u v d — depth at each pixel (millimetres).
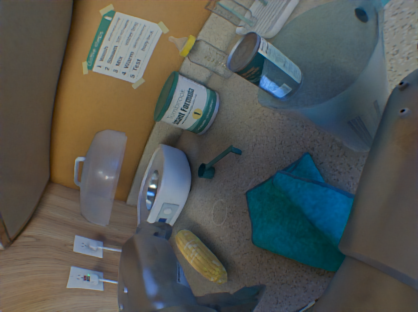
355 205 62
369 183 57
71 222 547
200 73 571
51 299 333
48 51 319
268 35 341
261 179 290
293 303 173
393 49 140
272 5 363
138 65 509
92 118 554
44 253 395
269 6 377
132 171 724
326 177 199
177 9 443
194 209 447
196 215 431
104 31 406
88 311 350
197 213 430
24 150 344
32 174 413
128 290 83
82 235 539
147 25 444
